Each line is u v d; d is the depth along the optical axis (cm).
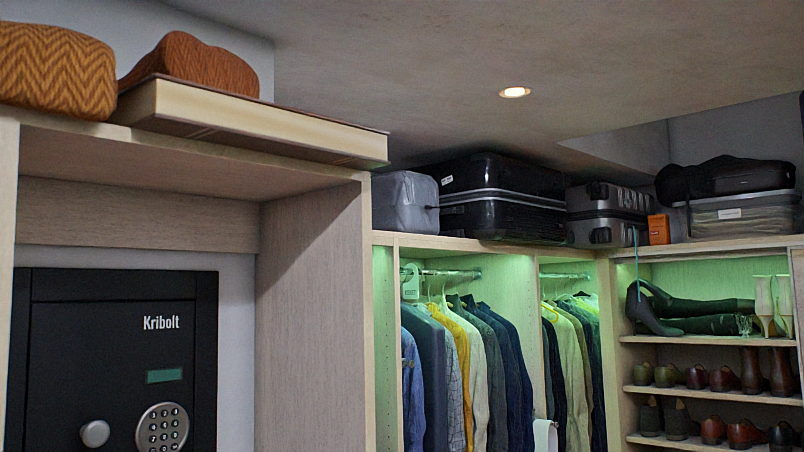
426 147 226.8
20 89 65.5
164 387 107.1
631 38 135.6
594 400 274.8
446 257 273.6
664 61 149.4
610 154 258.3
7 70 64.7
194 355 111.9
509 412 227.3
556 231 243.0
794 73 160.3
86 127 72.9
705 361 290.6
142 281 106.1
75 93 68.7
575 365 263.7
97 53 72.2
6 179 66.5
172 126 76.6
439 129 203.4
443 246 203.5
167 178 98.5
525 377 233.3
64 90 68.1
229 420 116.2
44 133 71.9
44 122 69.7
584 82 162.4
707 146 297.6
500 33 131.2
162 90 74.0
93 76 70.6
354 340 102.8
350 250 105.0
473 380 219.1
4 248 65.7
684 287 299.1
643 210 285.4
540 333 241.1
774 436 238.0
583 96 173.7
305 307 111.9
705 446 250.5
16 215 92.5
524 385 233.4
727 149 291.6
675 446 257.7
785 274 245.5
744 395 242.1
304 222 113.8
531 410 233.1
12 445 90.3
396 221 201.6
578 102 179.0
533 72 154.3
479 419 214.8
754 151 284.0
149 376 105.1
